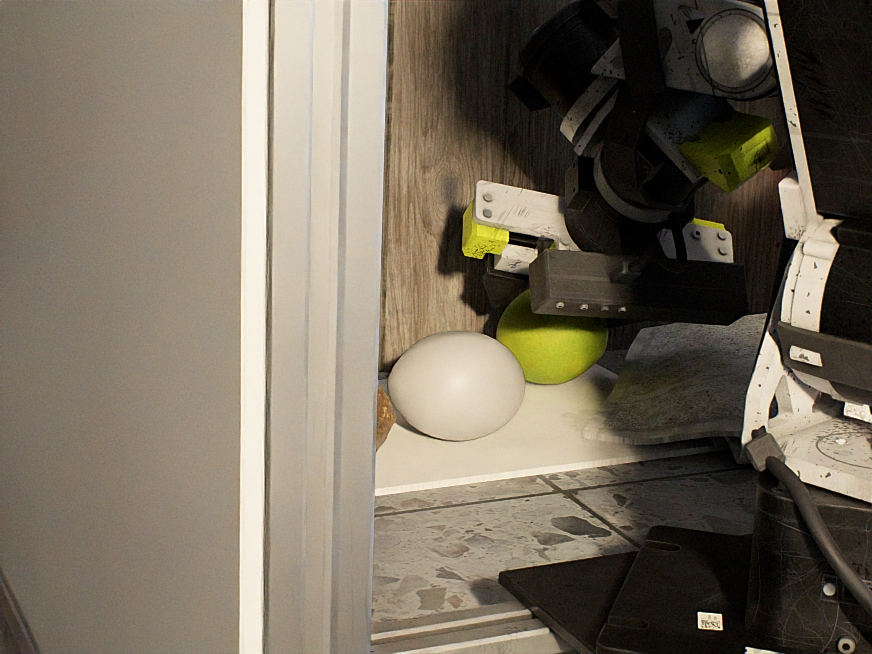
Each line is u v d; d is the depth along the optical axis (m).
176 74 0.428
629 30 0.864
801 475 0.604
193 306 0.430
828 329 0.588
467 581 0.762
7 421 0.710
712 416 0.942
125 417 0.509
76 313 0.564
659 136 0.871
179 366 0.447
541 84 0.918
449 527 0.826
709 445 0.952
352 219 0.397
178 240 0.438
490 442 0.944
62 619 0.629
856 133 0.561
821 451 0.612
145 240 0.470
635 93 0.873
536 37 0.906
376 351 0.409
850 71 0.547
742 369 1.006
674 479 0.906
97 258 0.528
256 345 0.395
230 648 0.422
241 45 0.377
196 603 0.449
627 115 0.877
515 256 0.977
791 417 0.632
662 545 0.696
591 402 1.026
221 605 0.427
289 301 0.396
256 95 0.379
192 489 0.444
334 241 0.401
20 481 0.692
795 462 0.605
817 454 0.610
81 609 0.594
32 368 0.647
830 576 0.589
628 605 0.633
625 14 0.865
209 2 0.397
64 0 0.544
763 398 0.613
